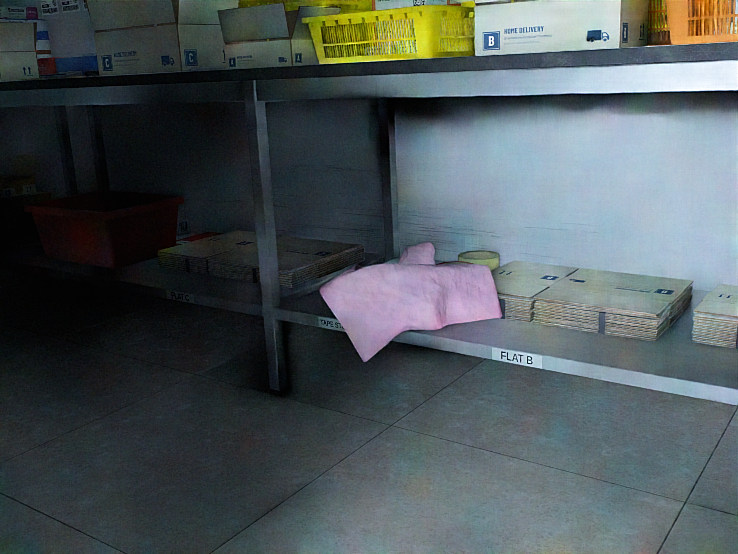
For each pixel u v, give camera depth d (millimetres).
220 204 2715
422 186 2226
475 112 2077
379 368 1991
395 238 2187
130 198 2494
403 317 1558
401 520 1322
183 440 1652
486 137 2076
